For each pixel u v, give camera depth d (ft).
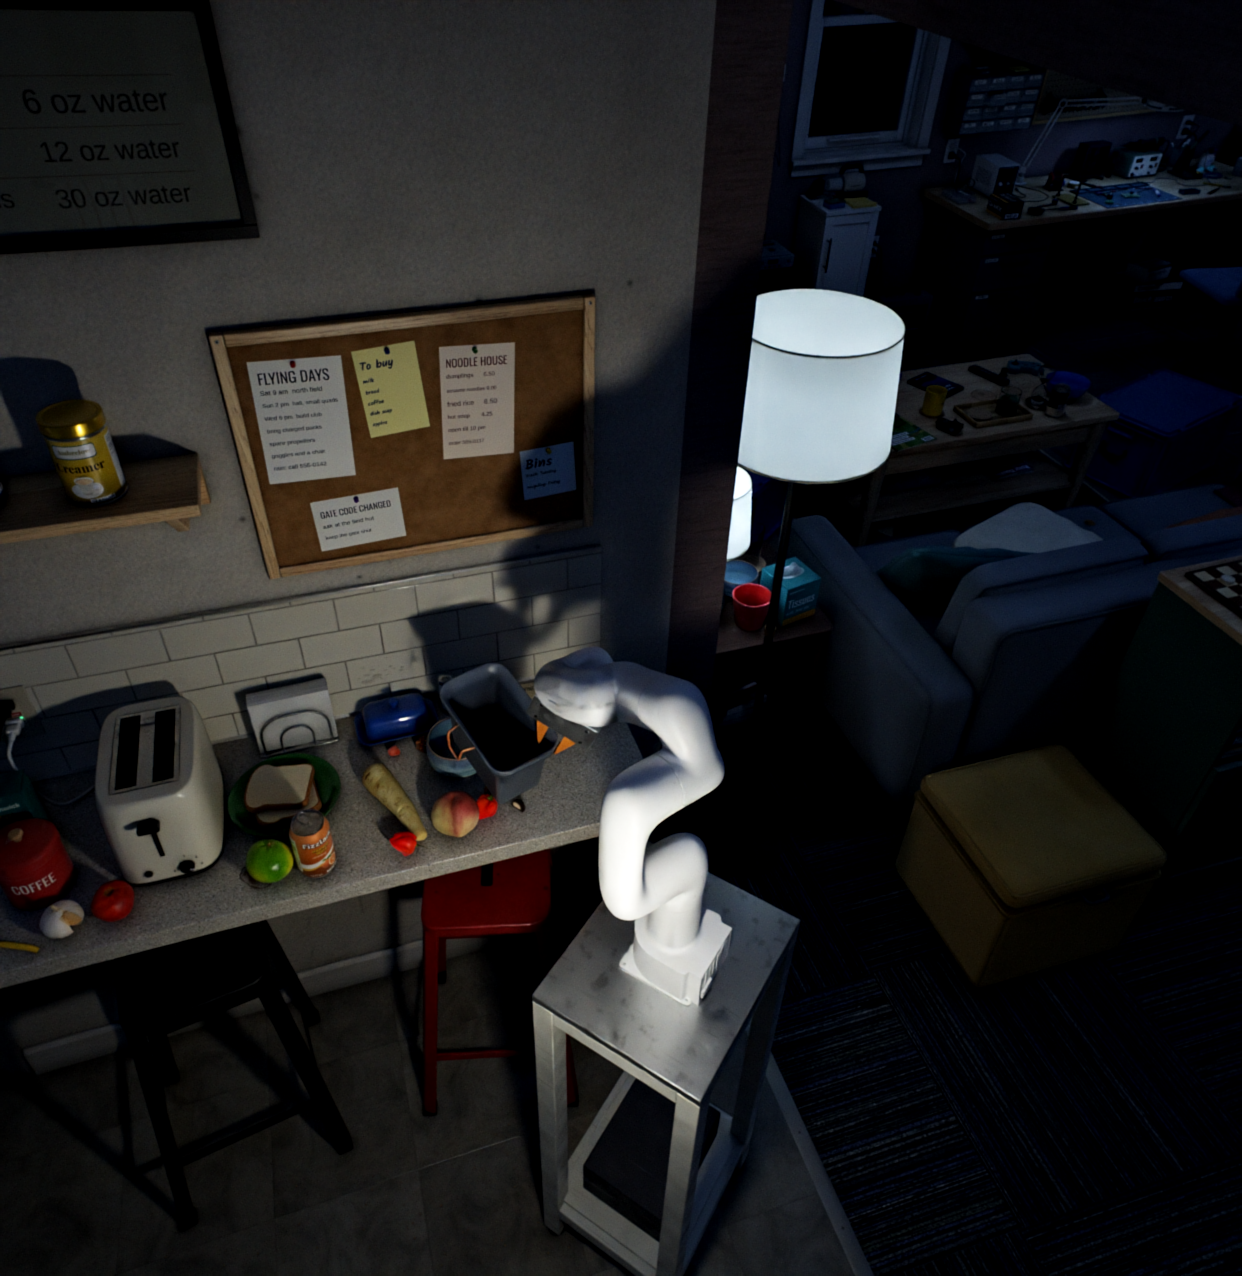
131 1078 7.755
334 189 4.634
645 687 4.316
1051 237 16.810
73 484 4.697
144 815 5.202
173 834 5.327
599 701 4.437
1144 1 2.515
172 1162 6.566
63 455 4.599
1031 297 17.434
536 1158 7.329
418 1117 7.540
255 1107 7.589
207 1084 7.720
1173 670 8.117
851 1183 7.249
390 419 5.367
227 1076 7.767
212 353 4.913
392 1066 7.834
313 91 4.377
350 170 4.607
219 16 4.126
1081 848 7.866
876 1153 7.410
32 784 5.586
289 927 7.721
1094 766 9.189
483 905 6.491
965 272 17.075
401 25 4.331
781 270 16.258
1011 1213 7.138
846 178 16.627
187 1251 6.872
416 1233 6.952
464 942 8.486
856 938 8.784
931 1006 8.308
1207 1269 6.940
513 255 5.073
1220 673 7.699
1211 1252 7.018
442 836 5.807
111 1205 7.088
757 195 5.282
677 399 5.894
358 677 6.397
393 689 6.549
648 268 5.339
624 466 6.068
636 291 5.398
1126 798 8.883
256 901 5.451
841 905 9.043
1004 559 8.988
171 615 5.733
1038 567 8.484
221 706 6.202
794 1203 7.136
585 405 5.660
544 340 5.367
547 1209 6.737
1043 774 8.474
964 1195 7.214
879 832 9.694
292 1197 7.119
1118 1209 7.188
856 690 9.500
